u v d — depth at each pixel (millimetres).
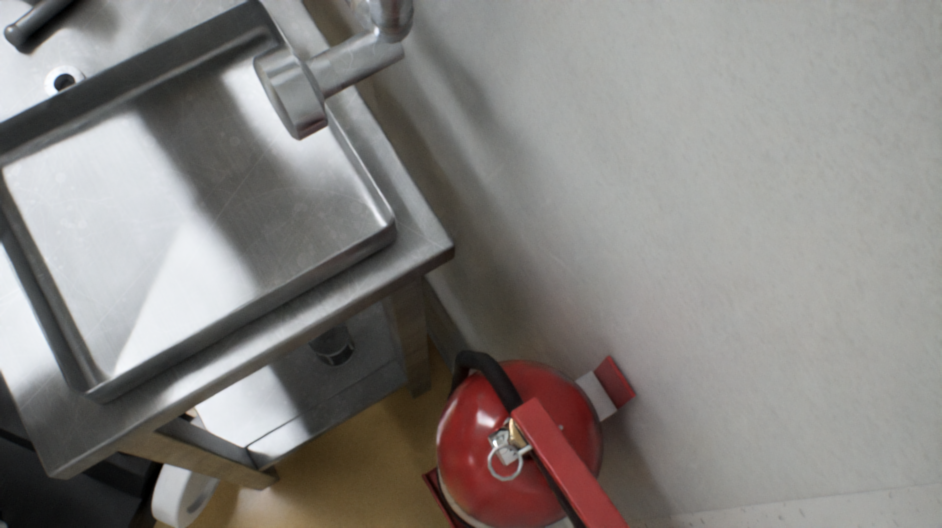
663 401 688
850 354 401
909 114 290
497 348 1259
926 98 280
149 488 1457
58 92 792
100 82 808
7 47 858
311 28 874
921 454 391
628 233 571
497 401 738
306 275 758
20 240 799
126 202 814
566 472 618
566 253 718
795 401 478
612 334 719
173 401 767
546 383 749
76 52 859
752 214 416
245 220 812
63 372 721
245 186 822
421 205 825
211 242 805
